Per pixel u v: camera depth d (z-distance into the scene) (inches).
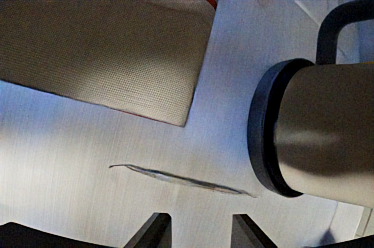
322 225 12.41
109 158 5.78
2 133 4.35
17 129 4.55
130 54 5.52
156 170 6.45
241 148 7.90
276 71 7.44
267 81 7.46
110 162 5.80
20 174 4.64
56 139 5.07
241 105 7.72
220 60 7.15
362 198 4.64
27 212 4.74
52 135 5.01
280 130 6.78
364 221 10.86
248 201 8.38
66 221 5.28
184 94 6.07
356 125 4.39
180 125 6.38
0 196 4.35
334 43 6.26
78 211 5.44
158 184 6.51
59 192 5.17
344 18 5.43
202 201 7.32
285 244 10.29
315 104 5.66
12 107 4.43
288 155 6.56
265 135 7.63
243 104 7.76
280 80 7.83
